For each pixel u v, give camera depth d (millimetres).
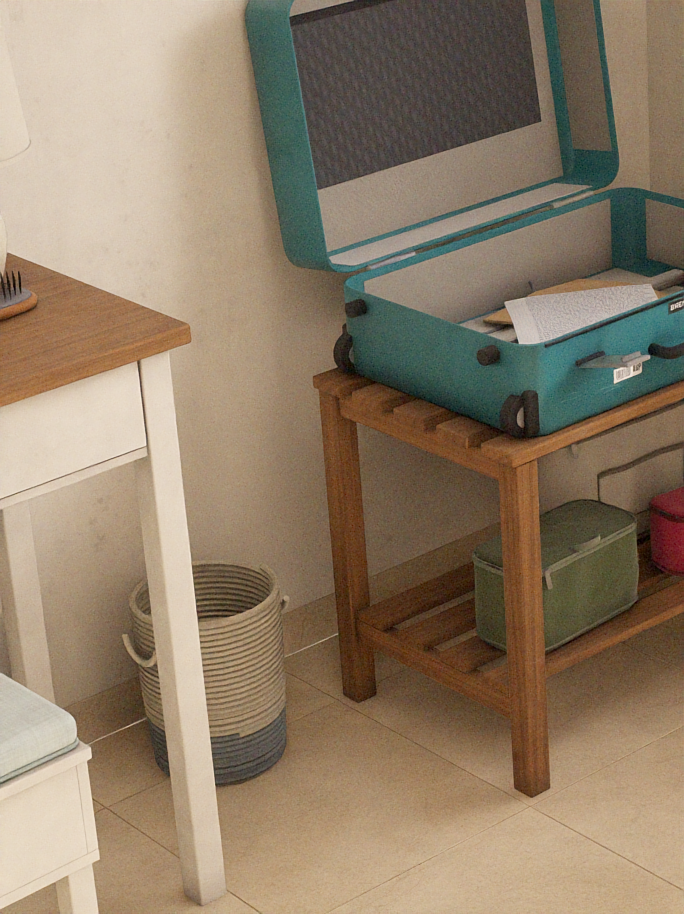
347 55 3246
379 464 3537
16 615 3101
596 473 3353
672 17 3591
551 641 3145
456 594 3355
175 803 2909
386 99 3298
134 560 3291
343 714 3352
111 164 3087
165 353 2667
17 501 2602
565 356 2934
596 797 3105
